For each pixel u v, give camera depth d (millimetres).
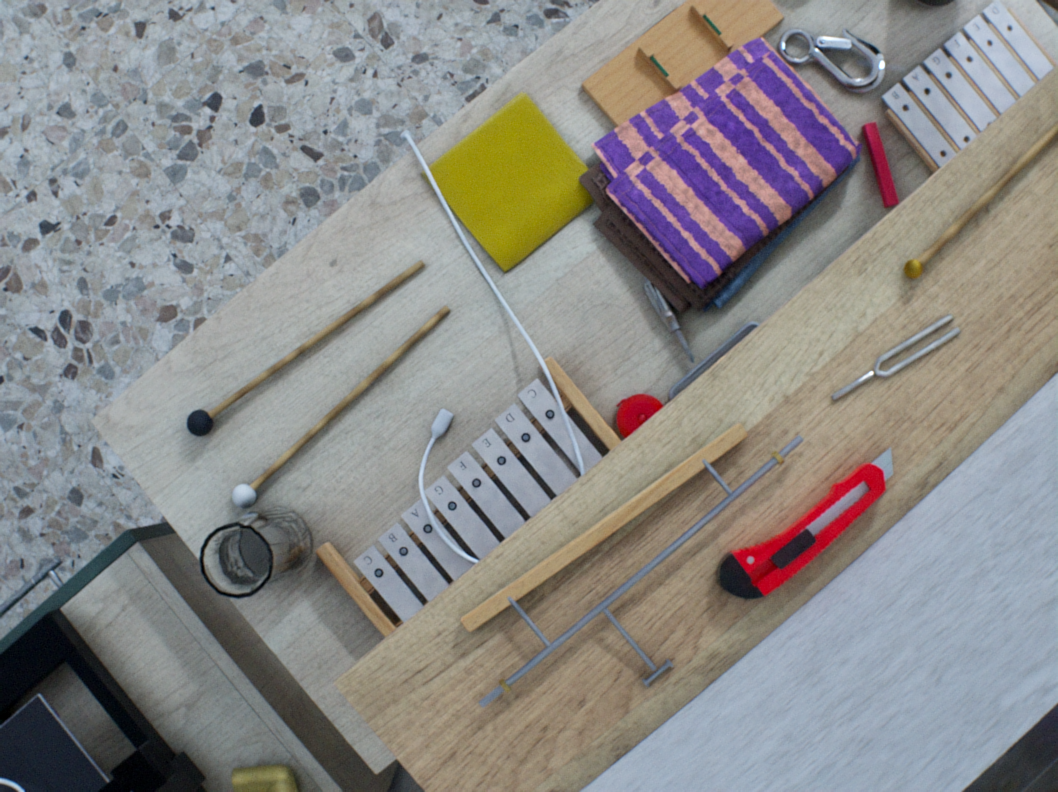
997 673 626
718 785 797
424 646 1029
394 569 1341
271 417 1377
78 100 2203
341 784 1451
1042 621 638
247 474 1374
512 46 2211
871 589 929
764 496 1036
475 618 1016
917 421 1040
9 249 2189
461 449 1376
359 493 1373
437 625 1030
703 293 1357
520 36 2212
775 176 1351
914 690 694
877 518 1036
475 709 1026
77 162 2197
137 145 2199
